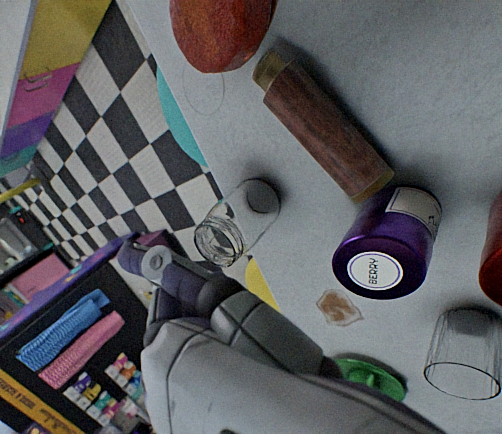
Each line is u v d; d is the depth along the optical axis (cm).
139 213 231.3
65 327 191.8
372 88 26.3
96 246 336.0
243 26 24.5
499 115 22.9
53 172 271.5
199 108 38.0
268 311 9.6
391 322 43.4
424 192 28.6
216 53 26.6
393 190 29.7
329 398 7.3
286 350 8.5
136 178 202.2
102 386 229.4
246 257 190.4
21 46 109.5
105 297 214.1
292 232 42.9
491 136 23.9
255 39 26.5
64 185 276.6
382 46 24.1
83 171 238.1
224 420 8.2
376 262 26.4
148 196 208.4
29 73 133.2
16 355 189.0
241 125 36.1
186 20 26.1
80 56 146.4
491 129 23.7
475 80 22.4
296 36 27.0
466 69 22.3
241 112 35.0
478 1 19.9
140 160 186.7
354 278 29.1
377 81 25.8
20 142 208.7
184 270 11.5
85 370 220.0
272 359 8.4
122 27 131.4
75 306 197.9
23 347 178.5
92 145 206.3
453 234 30.5
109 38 139.2
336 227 38.0
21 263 391.1
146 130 165.8
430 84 24.0
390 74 25.0
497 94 22.2
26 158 253.9
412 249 23.8
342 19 24.4
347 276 29.5
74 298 213.2
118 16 128.9
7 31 108.0
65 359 193.3
